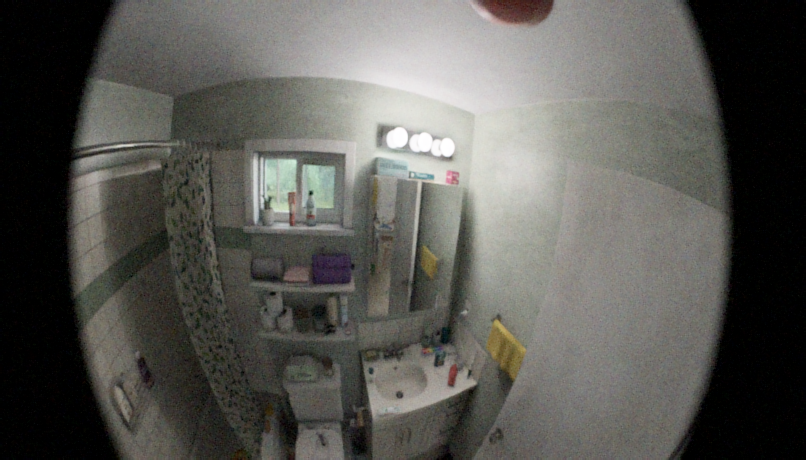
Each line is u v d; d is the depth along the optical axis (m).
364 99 1.032
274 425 0.951
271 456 0.743
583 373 0.384
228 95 0.739
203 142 0.593
